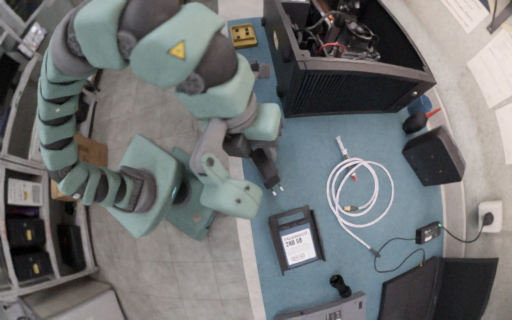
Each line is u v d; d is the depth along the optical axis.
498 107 0.149
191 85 0.148
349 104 0.386
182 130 1.333
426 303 0.288
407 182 0.396
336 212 0.378
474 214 0.257
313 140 0.420
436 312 0.242
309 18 0.430
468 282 0.181
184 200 0.975
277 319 0.314
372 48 0.435
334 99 0.360
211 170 0.177
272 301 0.346
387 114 0.435
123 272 1.099
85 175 0.310
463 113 0.287
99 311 0.733
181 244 1.166
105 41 0.093
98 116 1.390
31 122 0.668
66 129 0.227
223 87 0.157
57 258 0.841
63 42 0.082
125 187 0.473
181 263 1.136
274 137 0.230
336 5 0.404
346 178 0.390
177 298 1.072
